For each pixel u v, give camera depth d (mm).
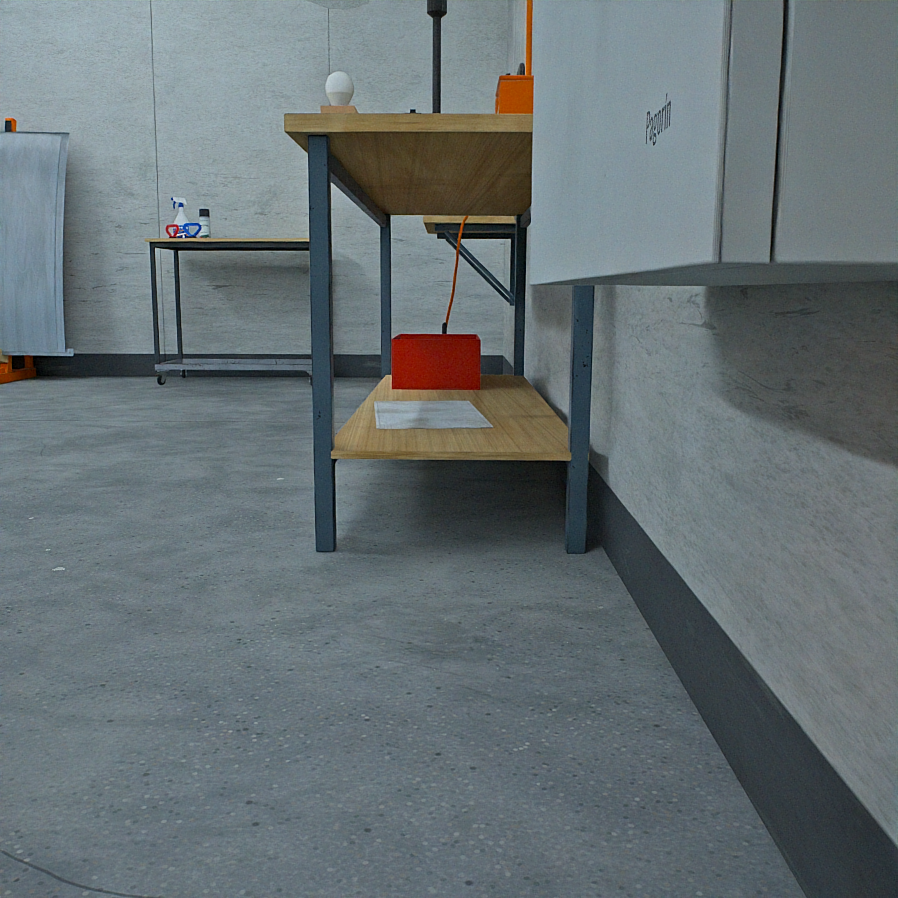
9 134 5260
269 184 5452
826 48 313
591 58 617
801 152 319
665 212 400
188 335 5619
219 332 5613
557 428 2106
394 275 5538
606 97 556
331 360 1772
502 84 2295
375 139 1741
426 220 3844
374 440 1921
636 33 463
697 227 347
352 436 1973
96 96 5373
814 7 310
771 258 330
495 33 5283
